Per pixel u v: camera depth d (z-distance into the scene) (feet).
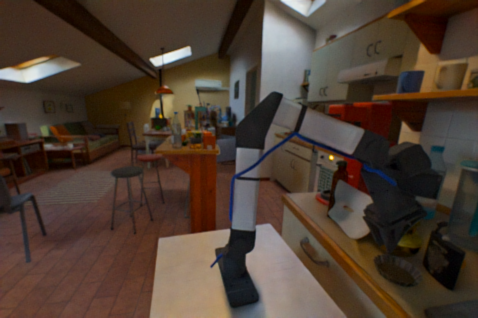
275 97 1.331
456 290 1.564
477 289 1.580
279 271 1.872
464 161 2.125
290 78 11.702
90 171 13.662
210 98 22.426
